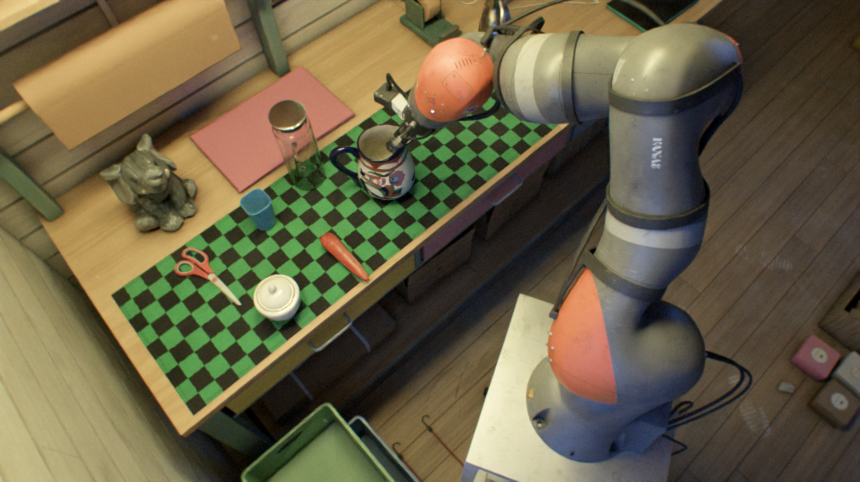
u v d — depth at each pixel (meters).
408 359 2.209
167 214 1.429
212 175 1.538
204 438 1.857
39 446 0.807
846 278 2.351
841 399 2.043
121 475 1.010
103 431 1.081
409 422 2.095
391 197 1.439
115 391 1.340
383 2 1.864
